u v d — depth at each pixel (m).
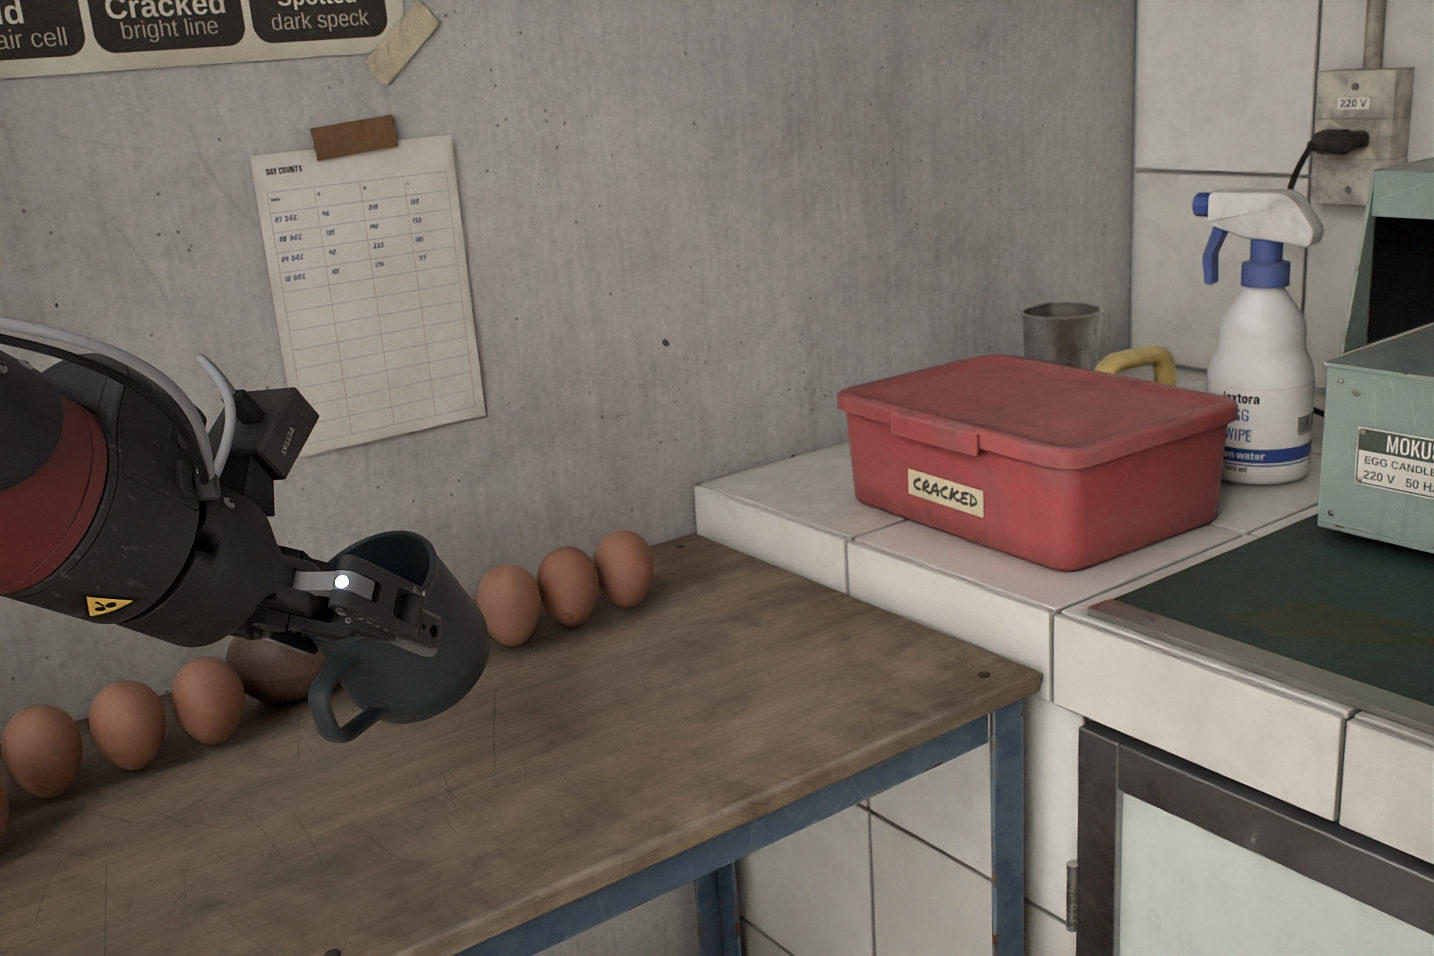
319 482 1.026
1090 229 1.458
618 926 1.282
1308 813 0.791
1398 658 0.801
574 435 1.145
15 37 0.853
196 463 0.596
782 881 1.275
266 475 0.679
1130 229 1.495
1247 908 0.834
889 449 1.086
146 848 0.784
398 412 1.048
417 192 1.021
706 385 1.212
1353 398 0.941
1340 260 1.309
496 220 1.065
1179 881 0.873
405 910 0.710
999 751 0.921
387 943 0.684
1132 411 1.019
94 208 0.900
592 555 1.180
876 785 0.864
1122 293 1.509
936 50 1.285
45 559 0.551
